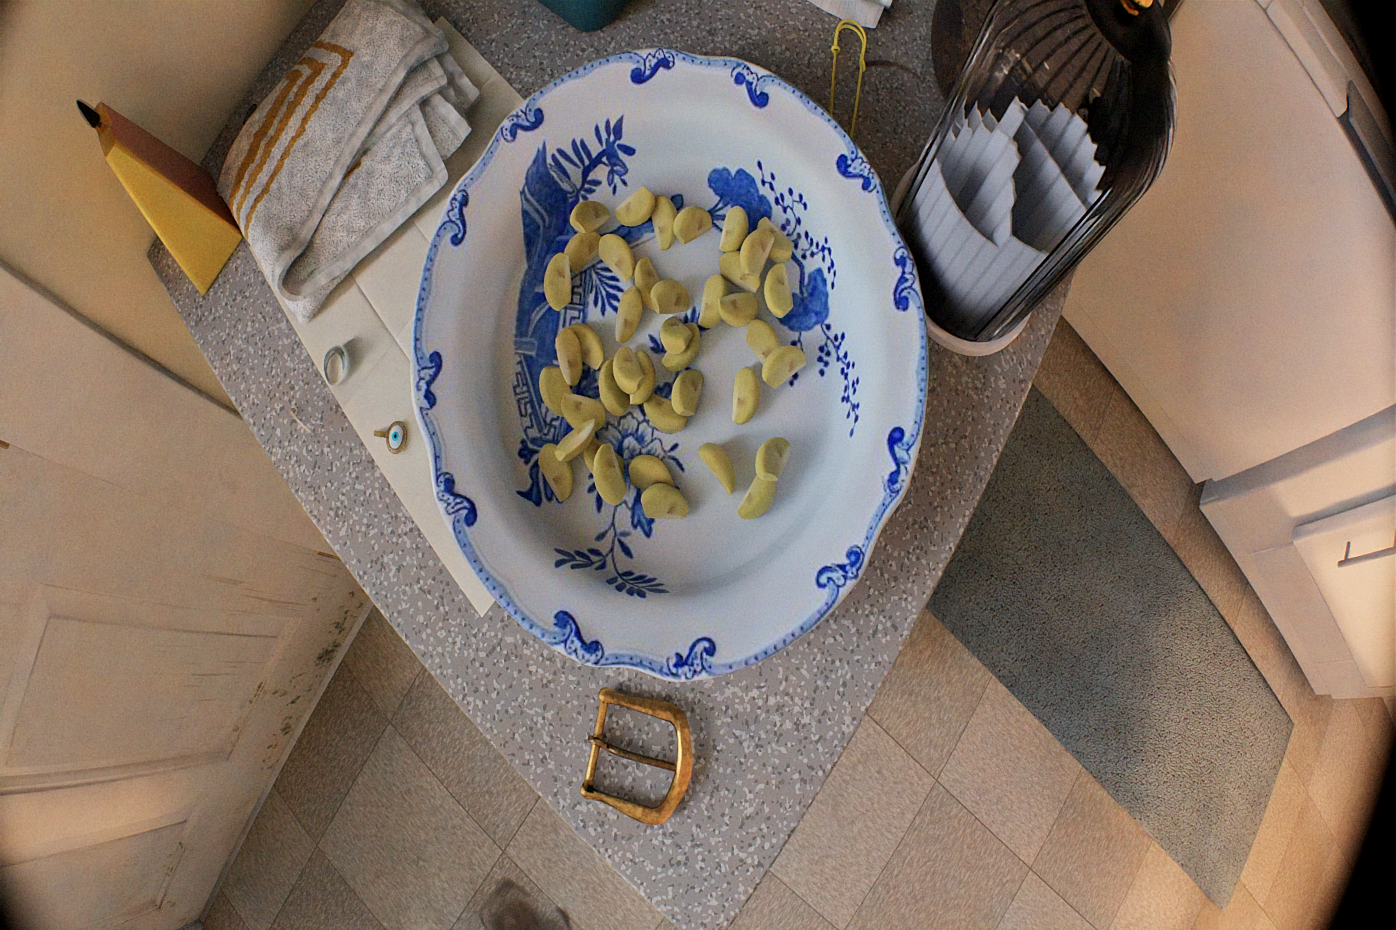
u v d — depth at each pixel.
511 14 0.488
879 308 0.392
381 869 1.220
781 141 0.412
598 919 1.206
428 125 0.448
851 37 0.481
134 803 0.774
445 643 0.412
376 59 0.450
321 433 0.435
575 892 1.216
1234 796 1.182
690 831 0.391
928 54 0.479
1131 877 1.175
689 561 0.407
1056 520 1.316
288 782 1.248
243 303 0.453
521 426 0.421
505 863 1.226
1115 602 1.282
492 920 1.204
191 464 0.628
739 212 0.429
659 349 0.428
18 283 0.327
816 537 0.372
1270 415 0.951
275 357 0.445
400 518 0.425
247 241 0.462
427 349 0.384
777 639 0.354
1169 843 1.177
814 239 0.429
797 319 0.431
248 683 0.998
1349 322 0.668
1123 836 1.195
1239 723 1.214
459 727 1.272
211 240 0.434
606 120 0.418
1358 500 0.780
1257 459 1.045
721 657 0.354
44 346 0.376
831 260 0.421
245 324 0.450
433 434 0.374
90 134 0.354
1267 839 1.154
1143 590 1.284
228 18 0.428
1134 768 1.216
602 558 0.406
